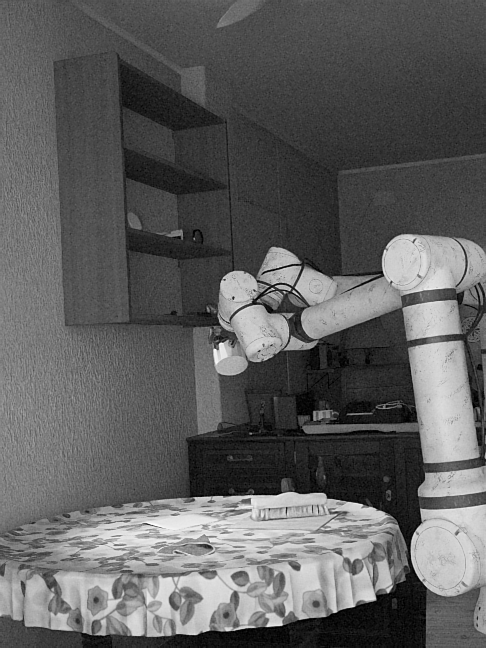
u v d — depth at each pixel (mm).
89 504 3327
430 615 2164
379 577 2346
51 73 3256
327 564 2207
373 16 3767
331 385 6520
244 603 2116
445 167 6738
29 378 3018
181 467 4083
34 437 3025
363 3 3619
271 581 2127
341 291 2909
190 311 4169
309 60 4298
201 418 4271
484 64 4497
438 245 1951
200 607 2093
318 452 3653
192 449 3842
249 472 3753
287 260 2760
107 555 2405
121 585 2114
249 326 2375
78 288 3220
